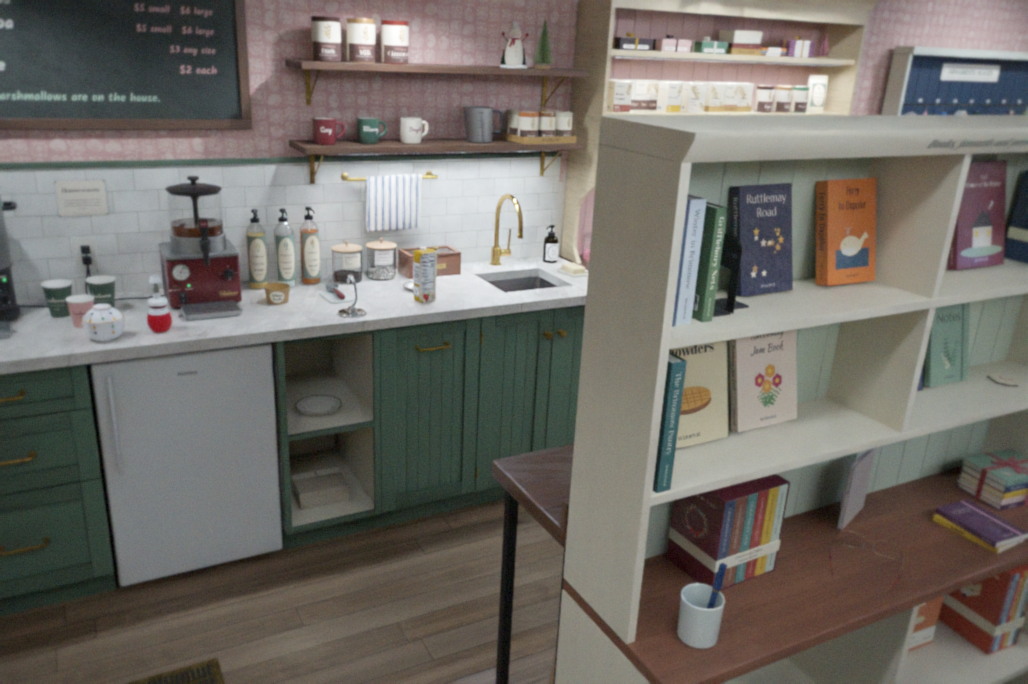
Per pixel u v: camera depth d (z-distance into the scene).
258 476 2.937
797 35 4.142
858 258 1.640
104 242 2.974
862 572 1.720
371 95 3.266
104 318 2.537
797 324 1.424
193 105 2.966
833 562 1.749
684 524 1.670
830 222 1.595
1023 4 4.882
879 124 1.435
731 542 1.609
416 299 3.108
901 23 4.475
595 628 1.568
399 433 3.151
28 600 2.759
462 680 2.555
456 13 3.320
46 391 2.519
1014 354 2.109
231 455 2.864
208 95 2.978
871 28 4.386
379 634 2.732
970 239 1.794
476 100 3.478
